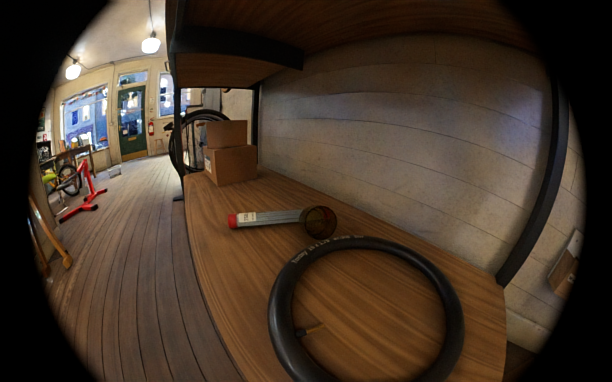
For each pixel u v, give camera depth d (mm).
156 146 2954
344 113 548
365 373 123
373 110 461
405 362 125
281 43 440
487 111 200
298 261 286
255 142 1061
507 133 172
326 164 682
